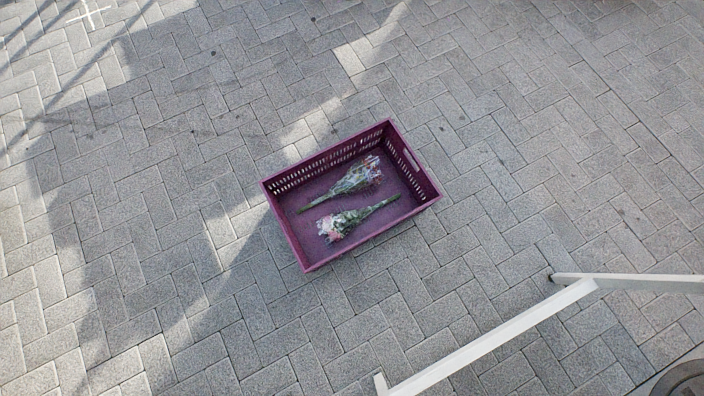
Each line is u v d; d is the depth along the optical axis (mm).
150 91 1394
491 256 1166
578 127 1324
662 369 1054
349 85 1395
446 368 862
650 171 1263
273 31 1490
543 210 1219
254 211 1225
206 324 1102
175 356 1073
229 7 1535
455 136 1316
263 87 1398
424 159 1287
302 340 1084
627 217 1206
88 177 1273
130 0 1554
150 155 1299
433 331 1090
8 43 1478
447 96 1374
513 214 1218
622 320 1096
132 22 1512
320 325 1099
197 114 1356
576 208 1218
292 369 1060
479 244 1181
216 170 1277
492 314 1105
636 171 1263
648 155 1288
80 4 1547
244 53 1450
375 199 1223
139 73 1422
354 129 1329
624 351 1067
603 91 1379
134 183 1264
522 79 1398
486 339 883
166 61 1440
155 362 1067
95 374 1057
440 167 1275
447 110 1354
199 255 1174
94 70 1429
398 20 1507
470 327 1094
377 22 1504
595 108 1351
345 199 1224
